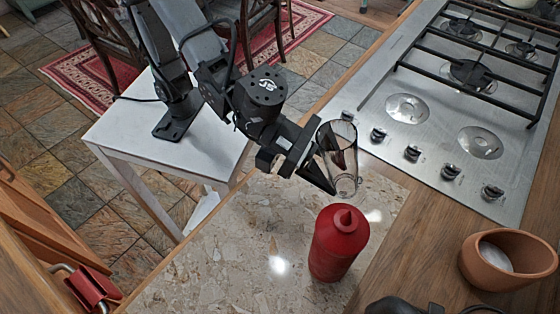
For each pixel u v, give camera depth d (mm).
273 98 403
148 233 1548
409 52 1014
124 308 535
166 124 737
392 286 561
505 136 802
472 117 841
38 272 570
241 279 564
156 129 739
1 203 838
